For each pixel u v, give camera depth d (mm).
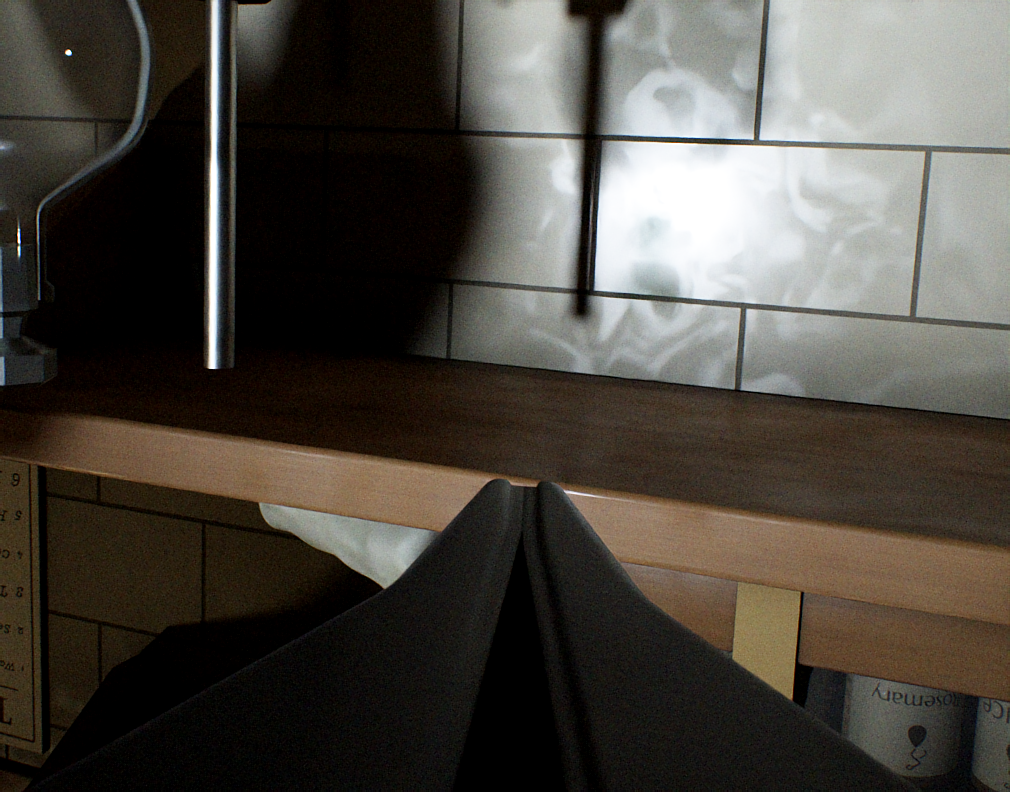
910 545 397
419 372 648
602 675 65
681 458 484
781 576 414
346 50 694
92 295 708
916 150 587
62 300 687
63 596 826
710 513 421
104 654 819
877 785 55
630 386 632
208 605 781
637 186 641
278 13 707
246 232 734
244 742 57
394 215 696
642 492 433
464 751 59
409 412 549
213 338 478
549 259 664
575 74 645
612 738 58
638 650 69
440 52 672
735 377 634
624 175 642
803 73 602
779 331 623
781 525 412
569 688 65
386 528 526
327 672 64
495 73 662
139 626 804
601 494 435
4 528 833
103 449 517
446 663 66
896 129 589
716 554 422
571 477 449
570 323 664
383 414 542
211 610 781
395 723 59
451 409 558
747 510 417
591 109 645
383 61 686
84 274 700
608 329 657
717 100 619
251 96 721
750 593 434
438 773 56
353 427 515
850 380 612
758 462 483
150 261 749
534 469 458
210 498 770
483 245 678
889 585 401
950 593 394
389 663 66
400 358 688
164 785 53
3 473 826
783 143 610
